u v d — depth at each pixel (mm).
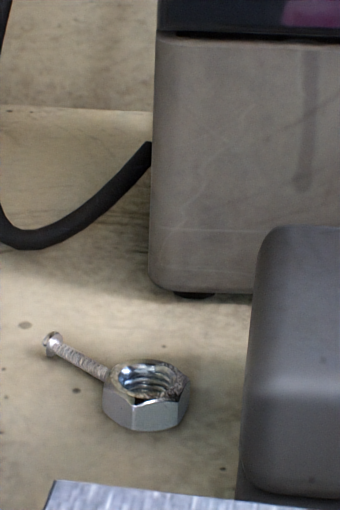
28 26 554
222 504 200
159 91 365
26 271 411
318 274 305
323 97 362
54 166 488
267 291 301
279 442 274
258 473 279
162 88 363
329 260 312
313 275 304
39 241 406
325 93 361
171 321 386
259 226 381
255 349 280
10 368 359
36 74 564
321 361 271
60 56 560
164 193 377
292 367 270
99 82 564
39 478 315
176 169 372
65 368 360
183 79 360
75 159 494
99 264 417
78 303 394
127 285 405
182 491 312
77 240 432
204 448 329
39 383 353
